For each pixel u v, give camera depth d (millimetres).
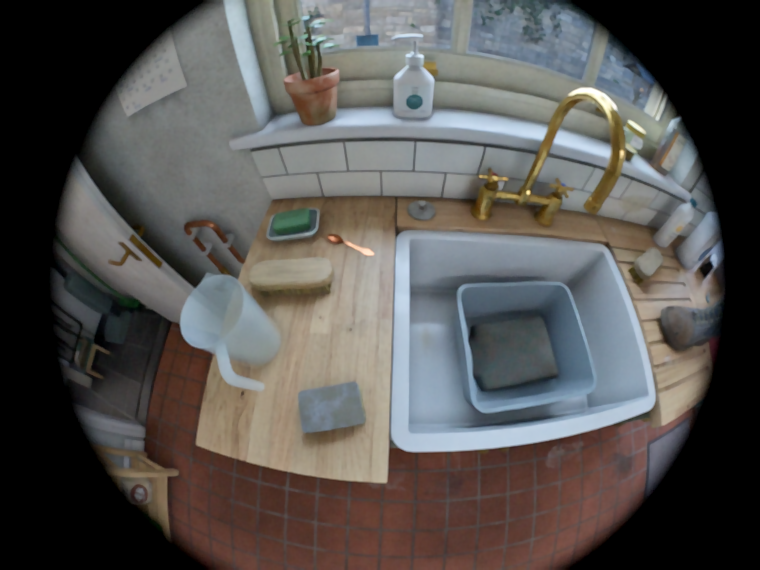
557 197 517
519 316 682
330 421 321
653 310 419
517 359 572
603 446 934
